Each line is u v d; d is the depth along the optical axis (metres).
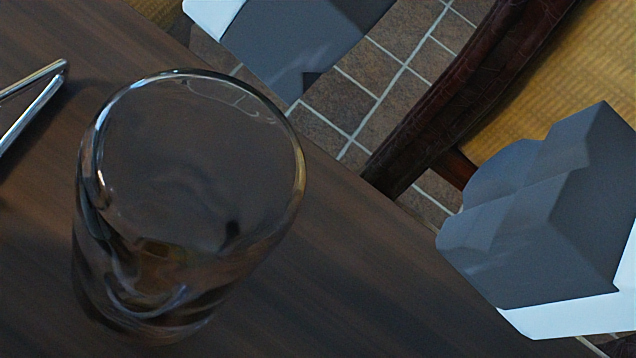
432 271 0.231
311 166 0.233
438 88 0.486
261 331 0.197
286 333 0.200
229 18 0.056
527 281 0.059
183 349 0.186
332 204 0.229
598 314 0.057
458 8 1.531
